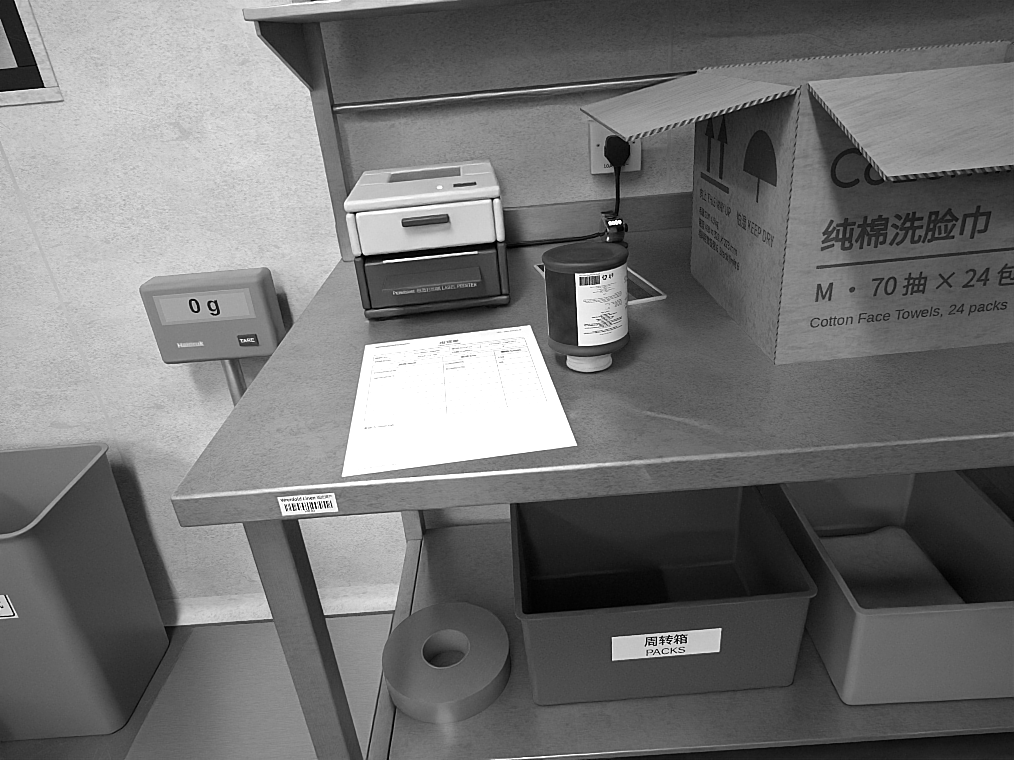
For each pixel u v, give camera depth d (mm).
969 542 1176
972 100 571
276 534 686
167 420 1441
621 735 1030
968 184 658
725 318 857
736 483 604
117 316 1337
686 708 1061
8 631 1248
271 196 1239
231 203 1244
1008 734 1236
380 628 1479
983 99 571
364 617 1511
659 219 1235
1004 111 556
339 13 874
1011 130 536
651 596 1267
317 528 1569
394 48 1135
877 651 983
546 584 1317
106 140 1194
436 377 774
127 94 1162
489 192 878
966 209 668
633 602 1257
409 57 1142
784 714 1038
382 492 605
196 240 1273
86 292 1315
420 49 1136
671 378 725
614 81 1112
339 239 1213
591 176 1230
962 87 587
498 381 752
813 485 1352
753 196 748
